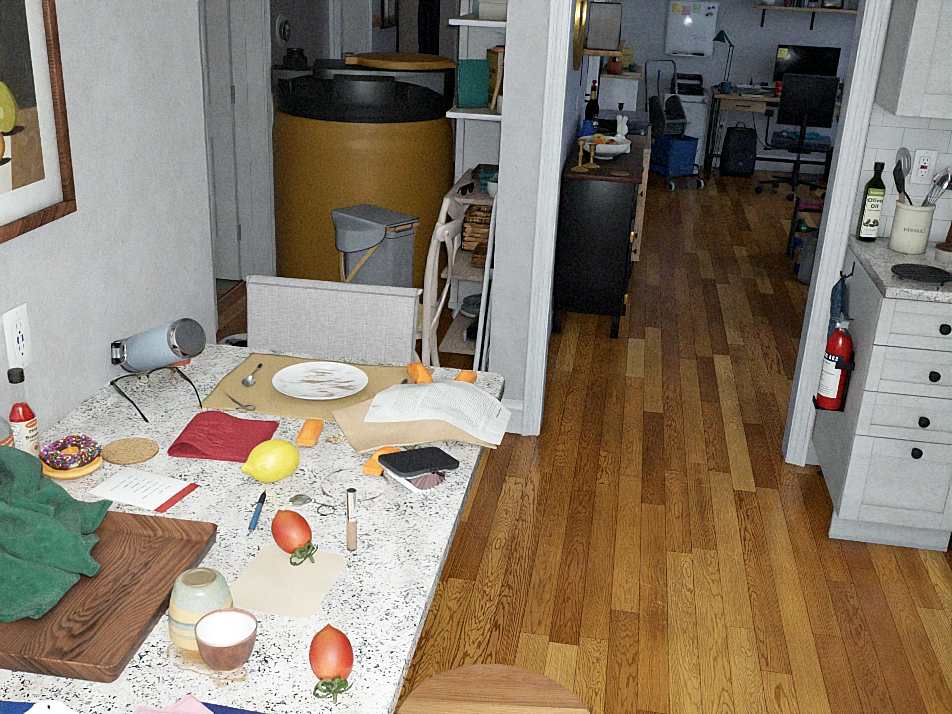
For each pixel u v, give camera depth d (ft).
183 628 4.354
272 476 5.675
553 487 12.080
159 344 6.592
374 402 6.654
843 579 10.529
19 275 5.853
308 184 16.881
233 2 17.097
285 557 5.077
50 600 4.593
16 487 4.982
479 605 9.833
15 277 5.817
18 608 4.561
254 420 6.496
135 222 7.172
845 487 10.820
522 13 11.516
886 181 11.519
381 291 8.405
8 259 5.733
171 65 7.478
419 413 6.457
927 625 9.850
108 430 6.303
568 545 10.905
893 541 11.189
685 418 14.071
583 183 16.046
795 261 20.896
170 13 7.380
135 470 5.839
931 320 10.061
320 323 8.501
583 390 14.824
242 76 17.494
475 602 9.875
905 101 10.200
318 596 4.786
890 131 11.320
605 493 12.000
